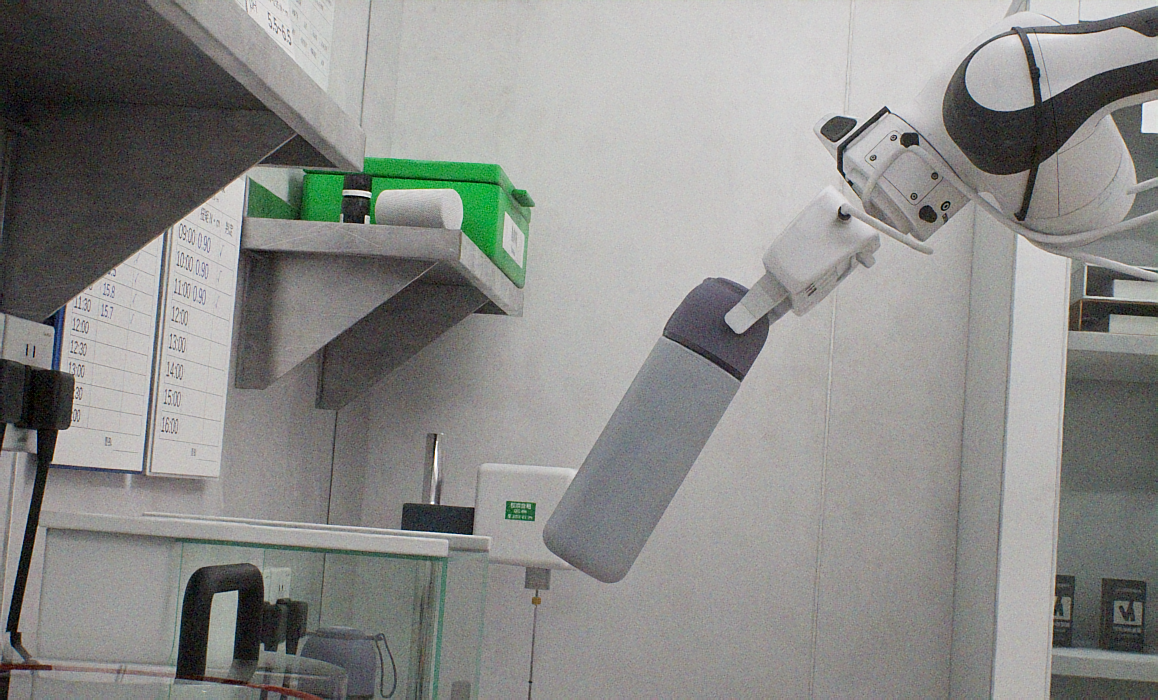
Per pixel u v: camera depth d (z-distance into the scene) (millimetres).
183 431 1710
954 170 1414
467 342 2427
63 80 1256
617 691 2370
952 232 2389
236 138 1307
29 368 1262
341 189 2069
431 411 2423
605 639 2377
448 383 2424
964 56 1431
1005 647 1943
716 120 2427
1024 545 1951
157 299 1612
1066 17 1999
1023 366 1968
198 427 1755
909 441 2369
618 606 2380
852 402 2379
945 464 2362
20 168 1318
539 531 2123
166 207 1307
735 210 2414
